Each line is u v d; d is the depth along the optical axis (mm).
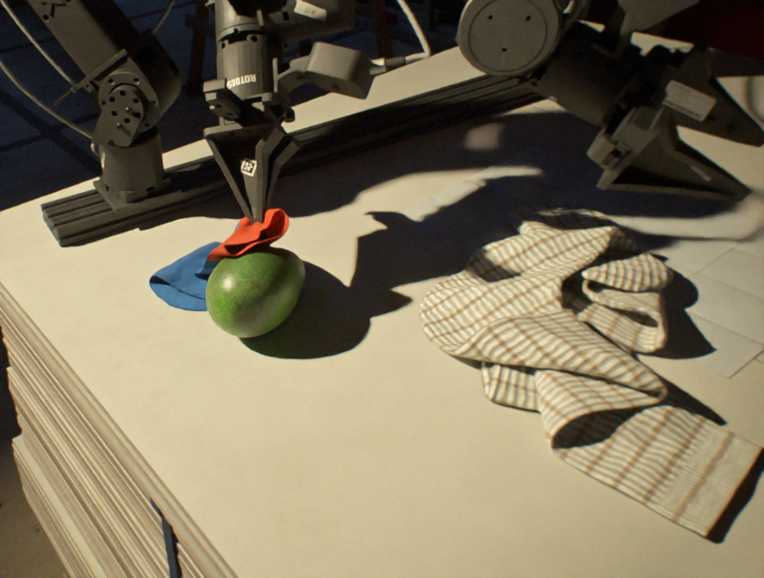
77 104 3098
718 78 1013
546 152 888
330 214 814
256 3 679
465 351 600
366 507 514
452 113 955
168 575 659
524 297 640
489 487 522
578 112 620
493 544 488
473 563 479
